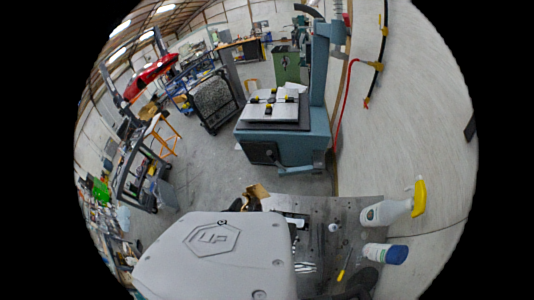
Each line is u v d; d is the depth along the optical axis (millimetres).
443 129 105
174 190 1452
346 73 861
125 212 1048
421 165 213
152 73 1872
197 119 2277
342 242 334
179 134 2127
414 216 132
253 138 1072
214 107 1634
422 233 127
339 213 397
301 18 1816
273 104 1026
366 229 339
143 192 1239
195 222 77
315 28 528
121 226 795
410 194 249
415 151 247
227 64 1427
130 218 1129
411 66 175
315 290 244
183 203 1336
